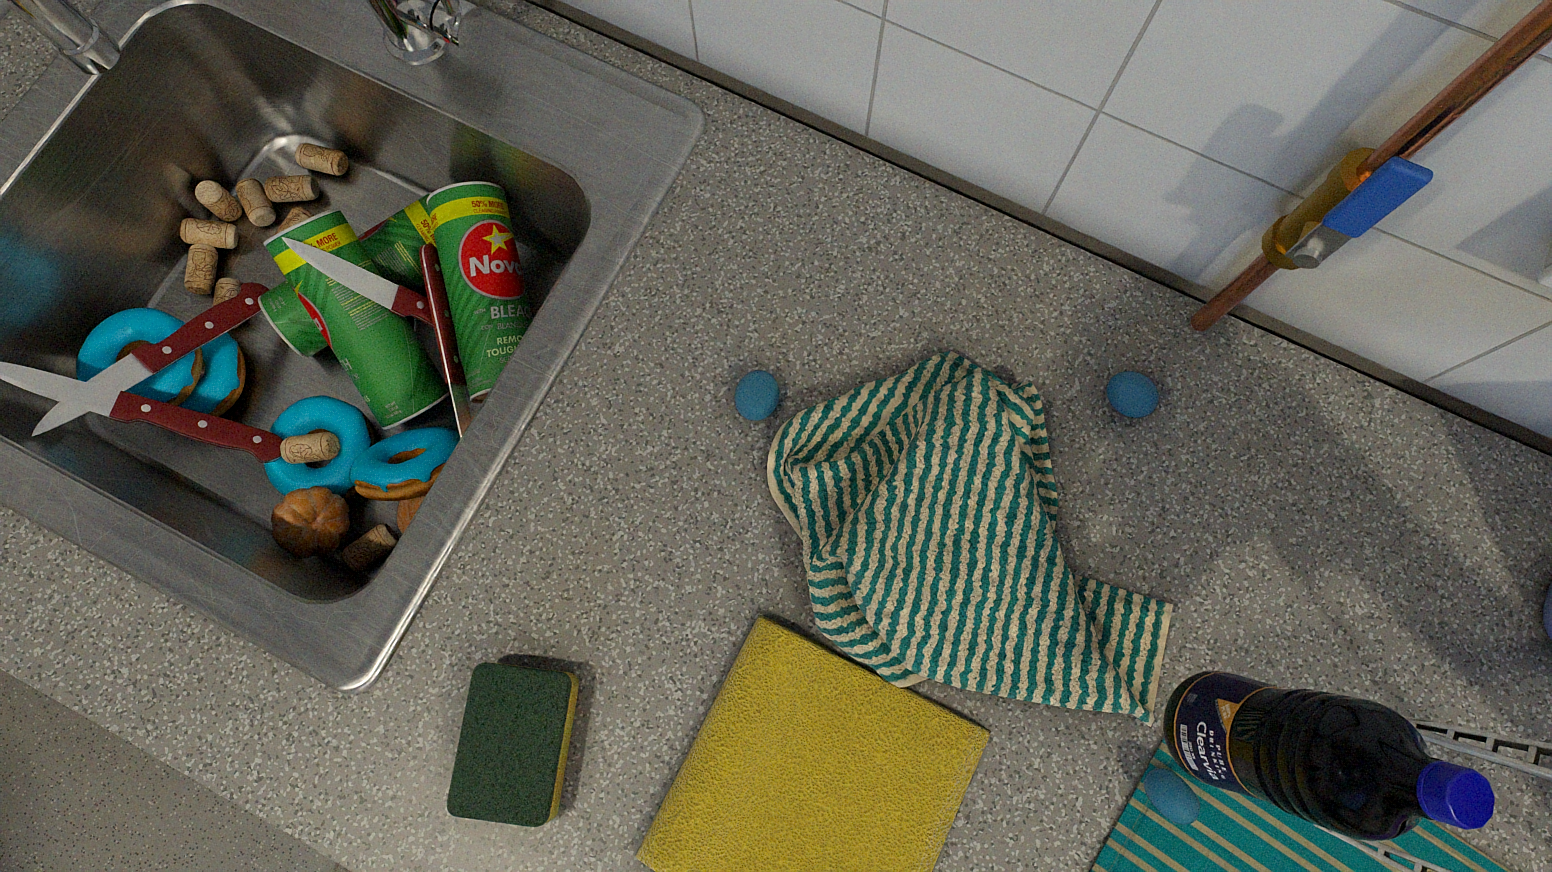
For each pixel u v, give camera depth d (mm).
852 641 628
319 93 844
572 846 617
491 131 753
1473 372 657
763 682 627
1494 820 621
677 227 733
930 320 712
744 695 626
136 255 865
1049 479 675
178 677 645
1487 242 547
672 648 650
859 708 634
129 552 664
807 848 611
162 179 857
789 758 625
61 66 766
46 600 659
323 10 782
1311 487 678
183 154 866
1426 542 668
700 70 794
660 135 751
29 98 758
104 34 523
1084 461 684
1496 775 628
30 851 1459
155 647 650
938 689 643
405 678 645
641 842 618
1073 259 725
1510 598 658
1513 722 637
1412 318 636
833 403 673
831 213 735
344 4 783
